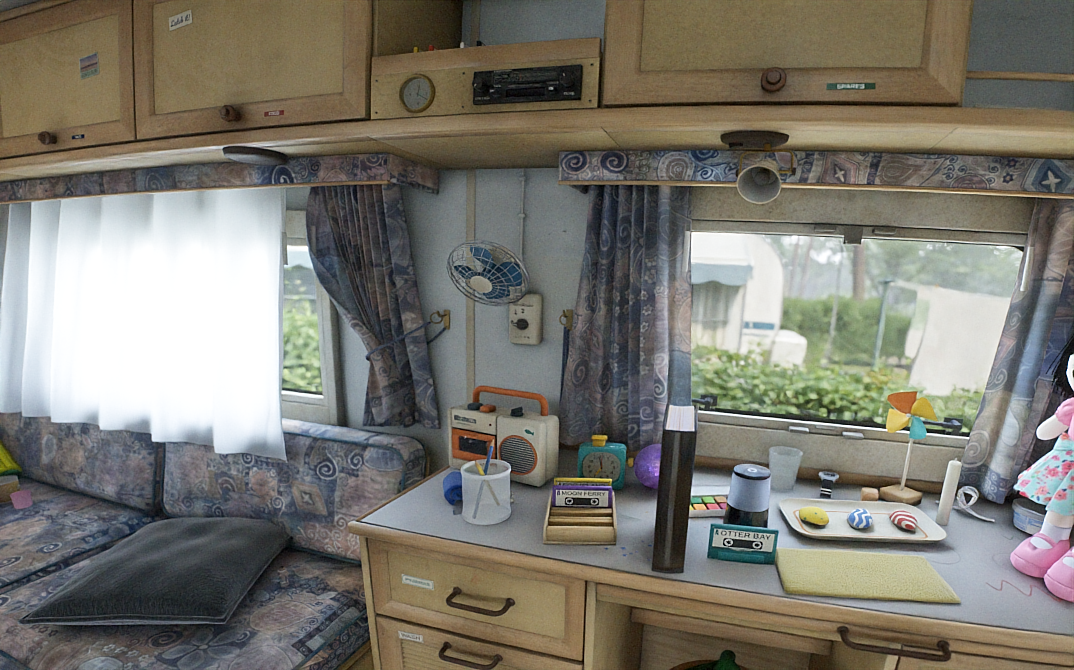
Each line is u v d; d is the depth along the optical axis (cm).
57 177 124.6
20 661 82.4
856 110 70.3
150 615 88.6
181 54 95.2
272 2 88.3
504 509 89.8
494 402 127.3
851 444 106.8
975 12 88.0
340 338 134.2
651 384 107.9
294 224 127.1
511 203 115.9
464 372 127.5
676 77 75.2
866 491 99.3
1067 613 65.0
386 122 86.8
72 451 140.2
